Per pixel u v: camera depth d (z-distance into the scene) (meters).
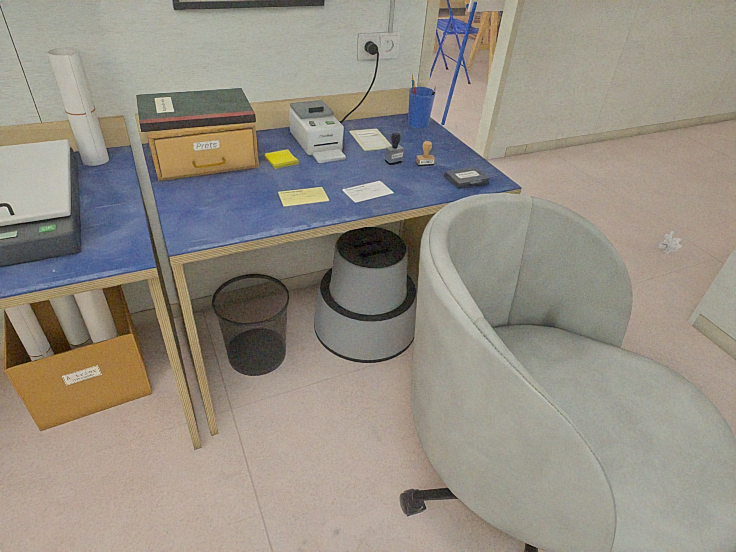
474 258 1.200
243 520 1.444
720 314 2.089
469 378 0.883
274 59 1.602
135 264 1.114
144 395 1.741
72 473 1.517
